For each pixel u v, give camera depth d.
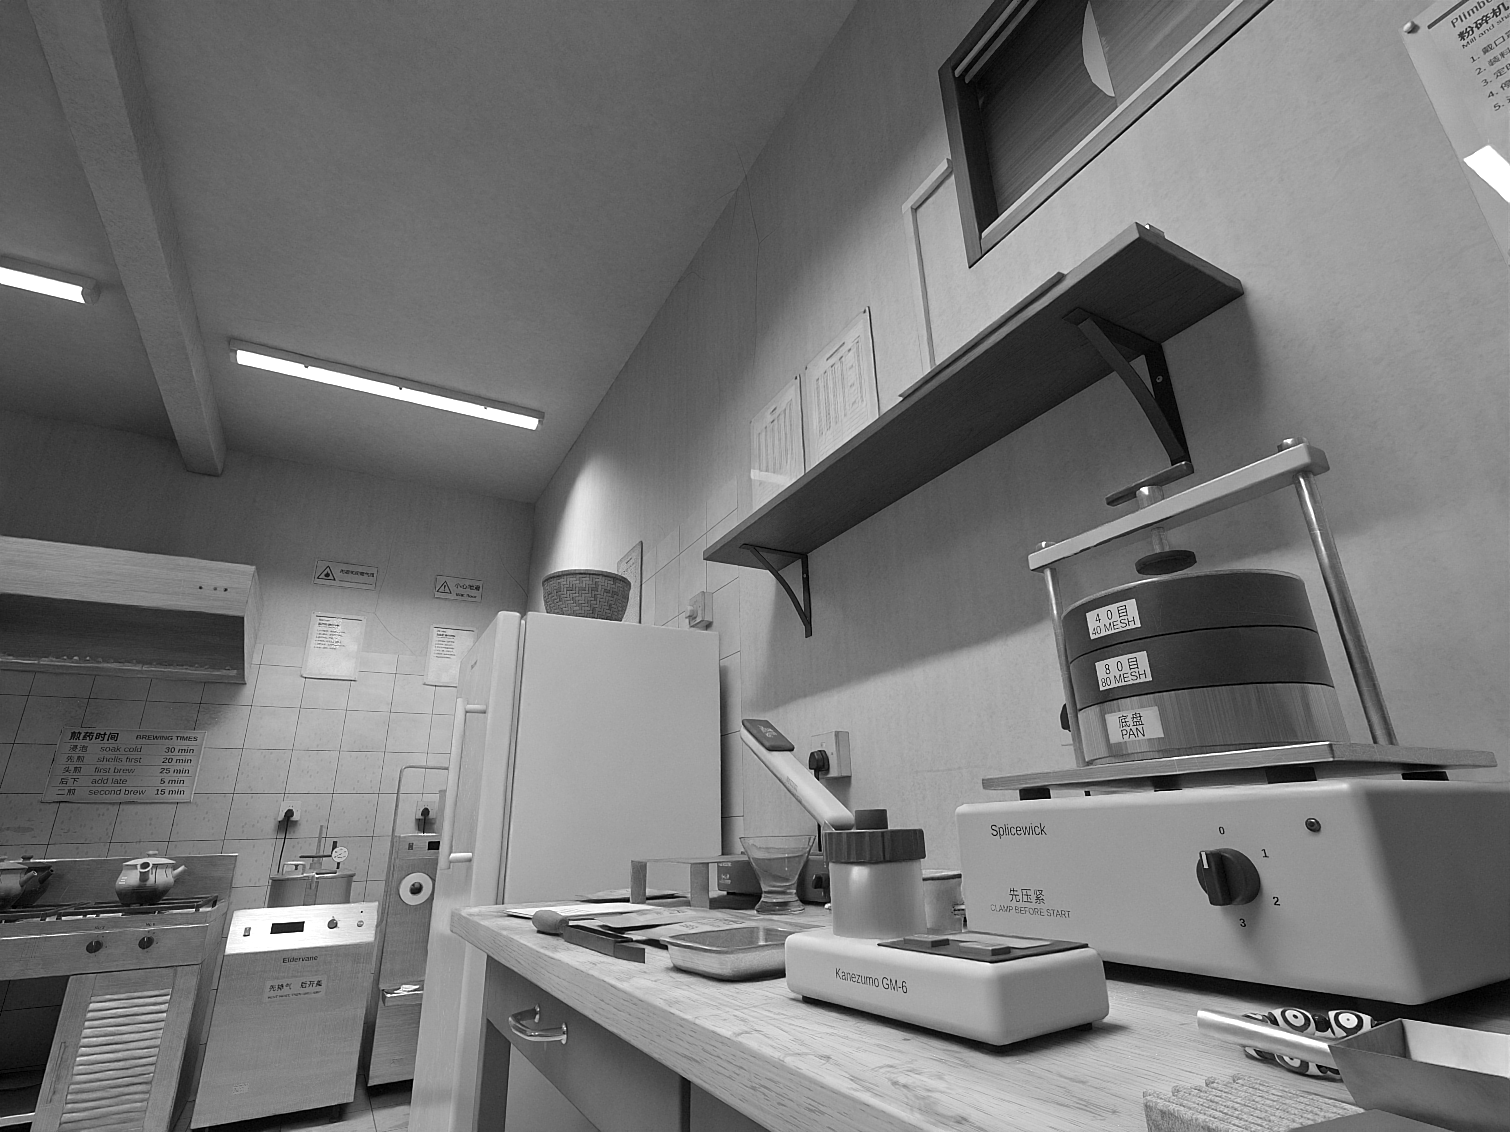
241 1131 2.690
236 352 3.001
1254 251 0.886
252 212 2.414
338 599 3.872
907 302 1.484
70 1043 2.447
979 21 1.406
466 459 4.011
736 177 2.338
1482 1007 0.443
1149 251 0.817
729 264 2.344
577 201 2.409
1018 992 0.387
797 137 2.042
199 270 2.649
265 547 3.783
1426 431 0.715
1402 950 0.404
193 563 3.087
